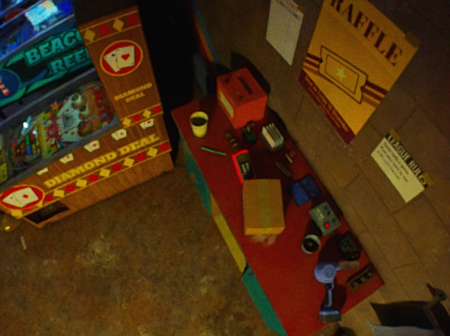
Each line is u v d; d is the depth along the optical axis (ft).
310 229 4.140
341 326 5.971
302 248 3.959
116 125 5.262
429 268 2.786
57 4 6.706
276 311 3.608
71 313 6.005
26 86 6.571
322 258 3.942
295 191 4.365
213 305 6.266
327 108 3.581
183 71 9.527
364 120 3.020
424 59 1.991
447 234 2.403
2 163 5.410
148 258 6.725
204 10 5.985
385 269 3.647
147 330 5.947
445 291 2.613
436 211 2.467
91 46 3.284
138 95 4.431
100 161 5.921
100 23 3.085
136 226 7.082
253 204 3.927
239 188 4.422
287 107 4.556
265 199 3.961
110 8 3.096
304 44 3.429
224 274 6.603
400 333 3.069
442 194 2.331
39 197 5.816
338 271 3.853
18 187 5.178
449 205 2.285
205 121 4.767
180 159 7.978
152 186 7.593
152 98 4.645
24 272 6.366
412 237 2.927
